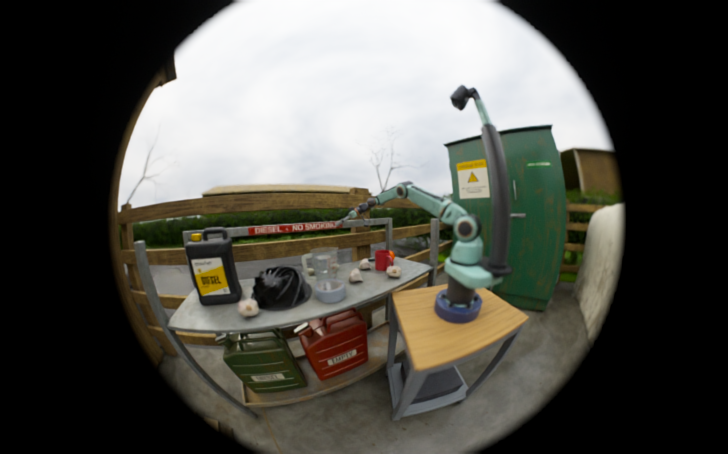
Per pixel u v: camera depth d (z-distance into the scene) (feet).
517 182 2.964
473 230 1.097
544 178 2.097
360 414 1.002
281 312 1.190
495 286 3.632
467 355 0.665
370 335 3.051
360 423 0.786
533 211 2.583
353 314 2.031
